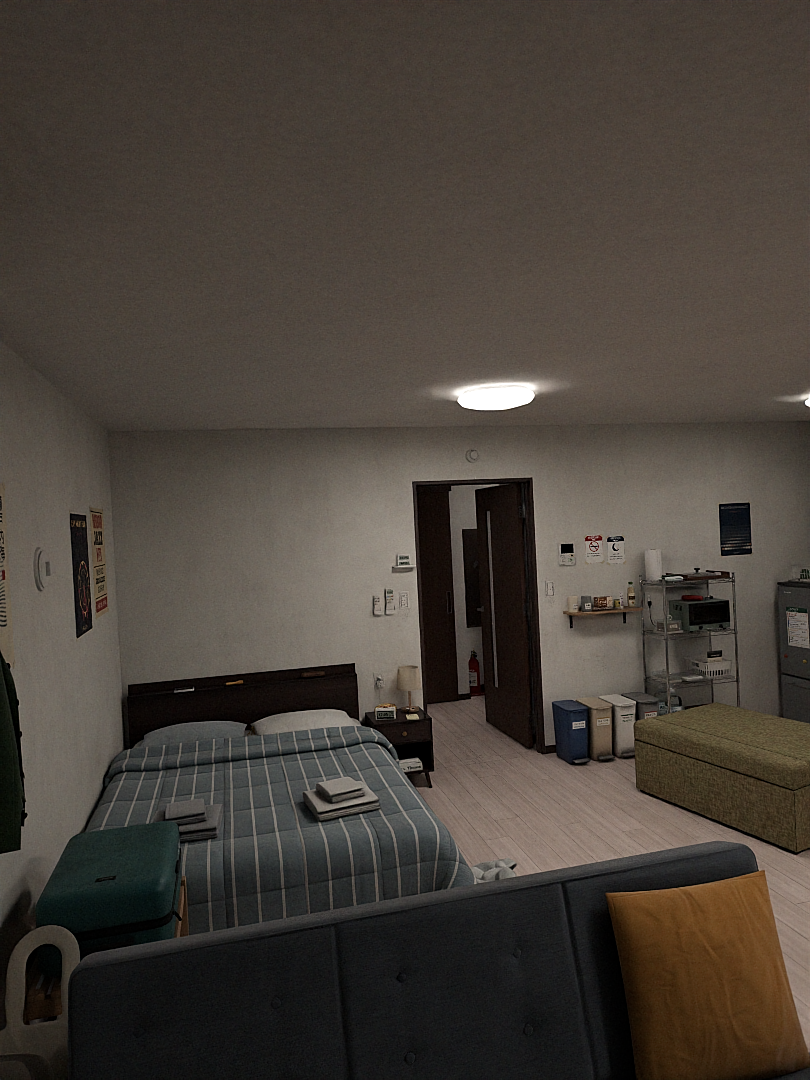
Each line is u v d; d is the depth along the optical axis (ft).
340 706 15.846
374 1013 5.295
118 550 14.981
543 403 14.097
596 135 4.262
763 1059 5.435
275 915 8.992
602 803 14.193
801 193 5.192
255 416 13.948
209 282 6.421
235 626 15.567
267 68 3.497
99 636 12.810
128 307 7.003
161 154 4.234
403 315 7.723
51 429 10.026
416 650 16.563
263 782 11.761
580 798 14.500
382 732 15.178
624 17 3.262
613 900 5.748
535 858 12.033
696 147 4.461
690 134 4.303
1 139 3.995
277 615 15.786
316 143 4.198
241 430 15.587
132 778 12.165
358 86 3.675
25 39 3.213
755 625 18.816
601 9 3.203
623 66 3.619
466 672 23.080
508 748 17.902
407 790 11.020
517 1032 5.488
